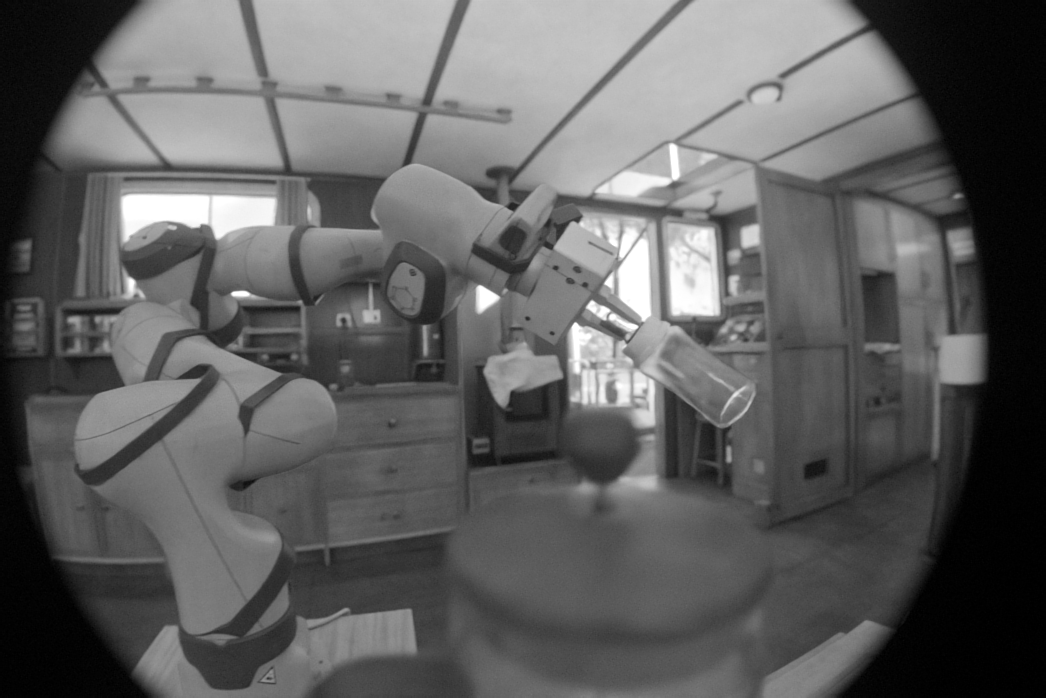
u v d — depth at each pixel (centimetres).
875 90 151.1
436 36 134.5
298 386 45.8
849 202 244.2
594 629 8.4
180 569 35.5
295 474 186.5
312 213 235.4
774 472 209.8
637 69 153.7
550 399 224.2
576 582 9.6
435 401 208.4
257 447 39.6
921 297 282.7
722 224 335.6
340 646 55.5
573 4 121.3
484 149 218.7
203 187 216.7
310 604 155.7
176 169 212.0
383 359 245.9
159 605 145.2
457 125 193.9
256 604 37.6
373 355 244.1
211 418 36.4
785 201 222.7
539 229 44.9
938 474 149.6
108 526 159.5
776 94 159.2
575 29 132.6
